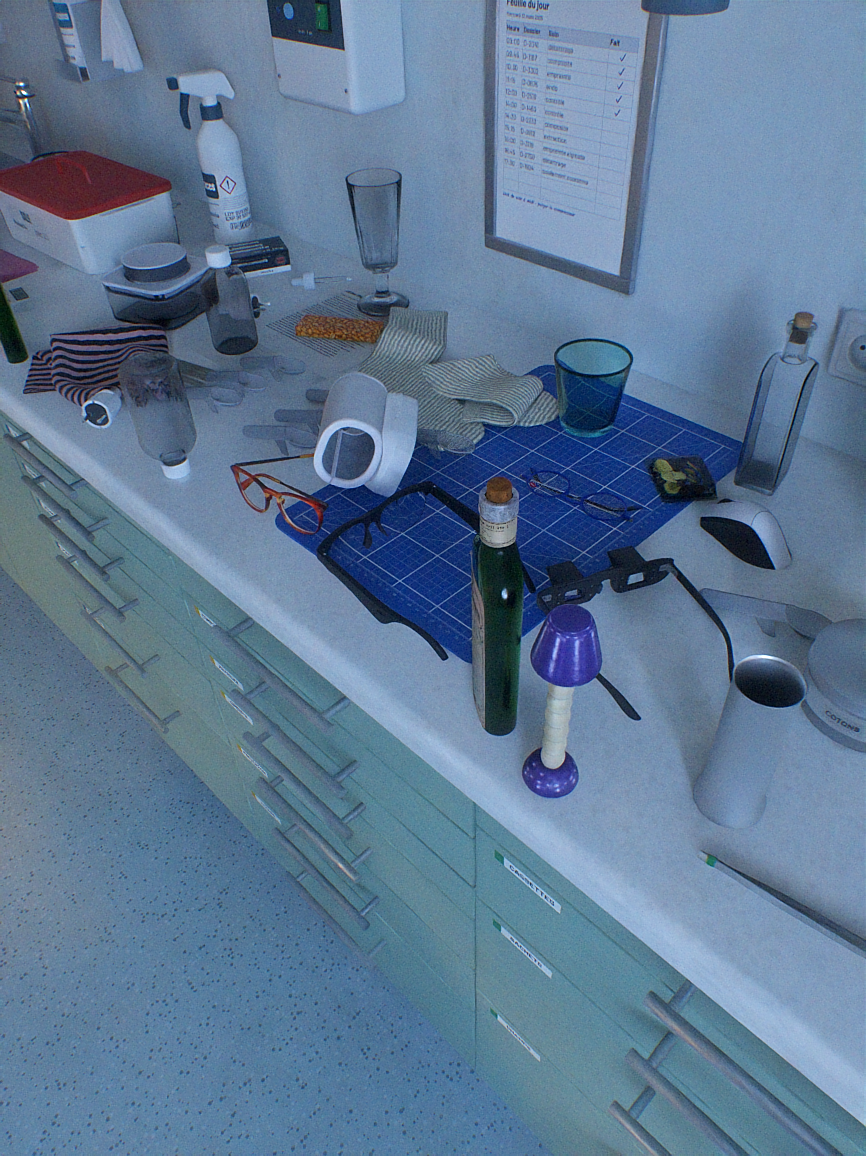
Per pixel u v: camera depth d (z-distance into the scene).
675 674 0.712
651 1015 0.697
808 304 0.886
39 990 1.409
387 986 1.392
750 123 0.838
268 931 1.469
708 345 0.995
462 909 0.897
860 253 0.824
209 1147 1.234
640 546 0.834
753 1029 0.533
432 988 1.132
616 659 0.726
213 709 1.240
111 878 1.553
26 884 1.551
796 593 0.778
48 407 1.077
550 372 1.088
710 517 0.835
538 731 0.674
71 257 1.385
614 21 0.879
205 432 1.019
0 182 1.422
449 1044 1.324
